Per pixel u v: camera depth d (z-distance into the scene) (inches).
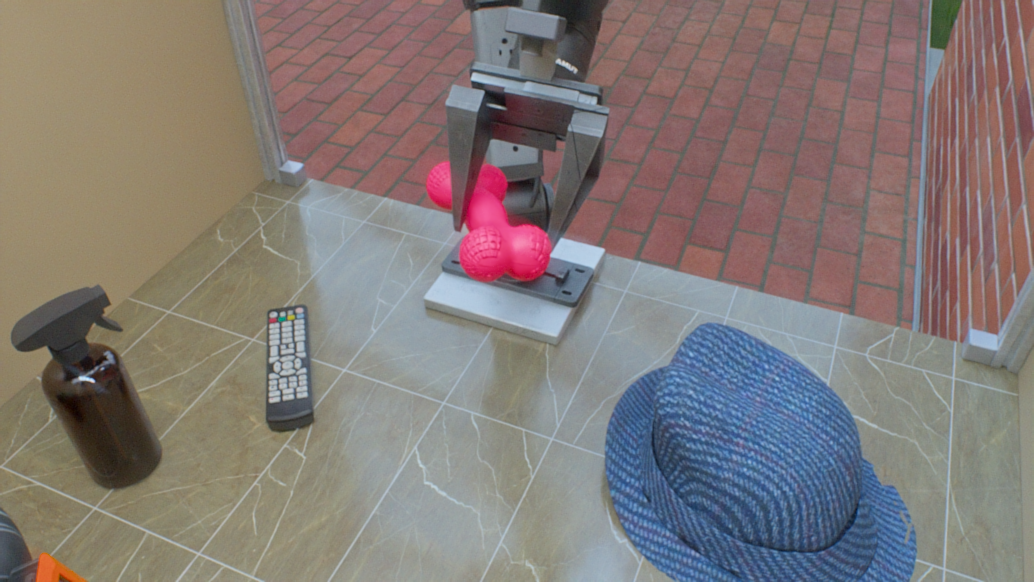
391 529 32.45
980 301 65.67
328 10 150.12
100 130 38.64
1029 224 58.00
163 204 43.60
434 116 120.88
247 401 37.52
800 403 29.91
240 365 39.22
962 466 34.30
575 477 34.16
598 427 36.11
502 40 37.34
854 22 143.05
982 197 73.98
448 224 47.34
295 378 37.28
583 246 44.53
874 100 122.55
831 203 103.30
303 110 122.70
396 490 33.81
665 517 31.72
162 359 39.59
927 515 32.57
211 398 37.69
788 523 28.88
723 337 31.45
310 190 50.11
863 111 120.17
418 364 39.10
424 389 37.92
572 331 40.63
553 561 31.31
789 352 39.35
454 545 31.88
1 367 36.95
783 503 28.62
